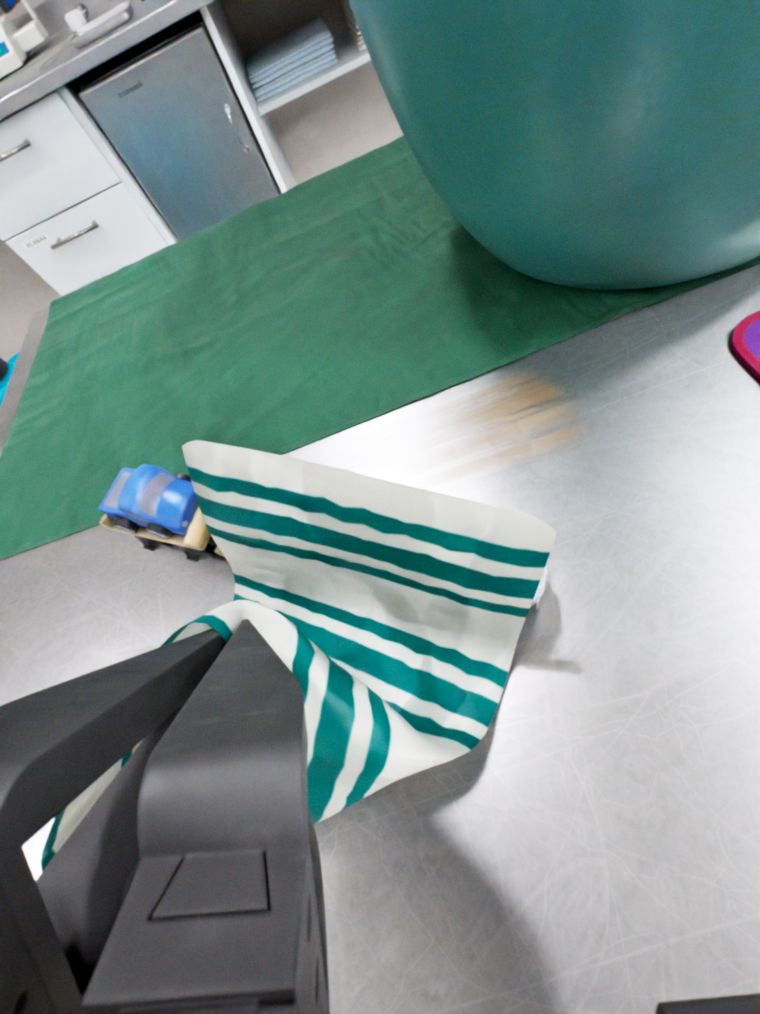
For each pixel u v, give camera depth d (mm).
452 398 234
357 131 1679
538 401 217
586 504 186
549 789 145
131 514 202
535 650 166
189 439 280
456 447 219
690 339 208
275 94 1342
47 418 342
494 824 145
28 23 1212
